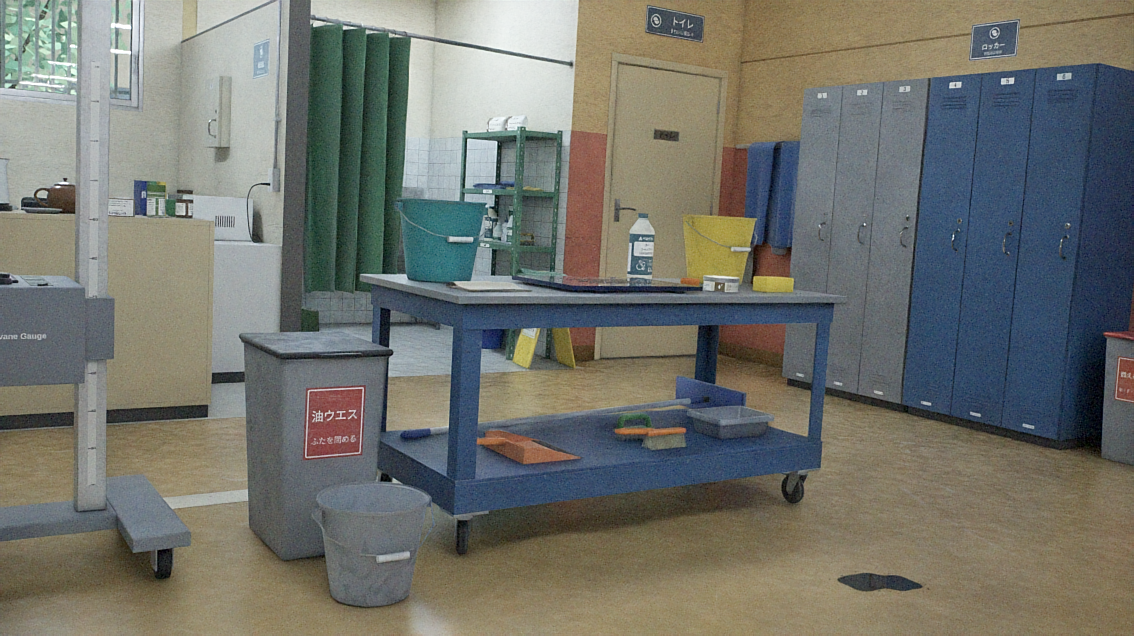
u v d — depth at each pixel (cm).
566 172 666.1
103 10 259.3
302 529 280.7
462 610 253.2
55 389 414.5
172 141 727.1
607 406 529.5
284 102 532.2
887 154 561.1
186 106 710.3
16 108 671.6
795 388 620.7
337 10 781.0
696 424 364.8
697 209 726.9
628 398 555.7
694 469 330.1
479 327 281.0
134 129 712.5
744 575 289.5
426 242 311.0
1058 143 478.3
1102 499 396.1
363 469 287.9
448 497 286.0
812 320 351.8
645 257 376.3
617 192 687.4
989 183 508.9
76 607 241.2
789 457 353.4
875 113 567.7
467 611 252.8
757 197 699.8
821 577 291.4
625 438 345.6
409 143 825.6
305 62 532.1
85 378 267.1
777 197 693.1
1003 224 502.7
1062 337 477.6
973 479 417.0
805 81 680.1
